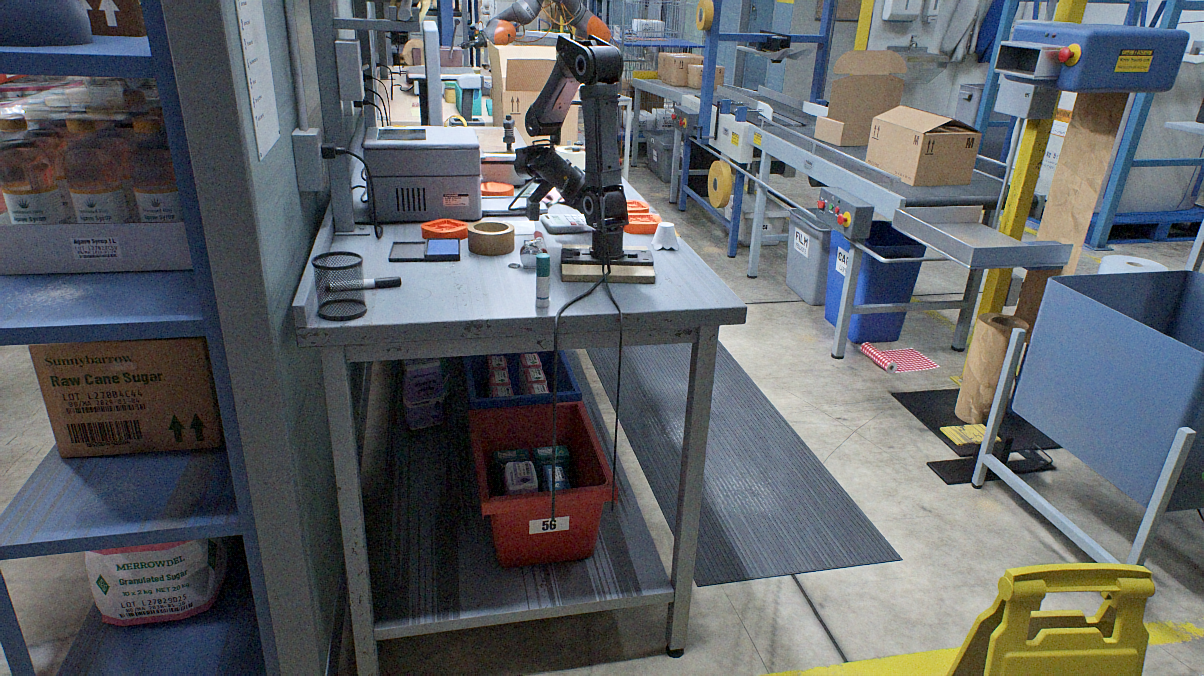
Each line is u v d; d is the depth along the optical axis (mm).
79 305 1325
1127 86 2334
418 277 1560
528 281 1564
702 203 4972
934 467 2638
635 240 1831
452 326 1382
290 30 1536
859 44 7329
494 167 2172
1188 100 4948
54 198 1443
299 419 1502
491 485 2116
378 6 3980
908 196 2922
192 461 1627
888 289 3436
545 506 1742
